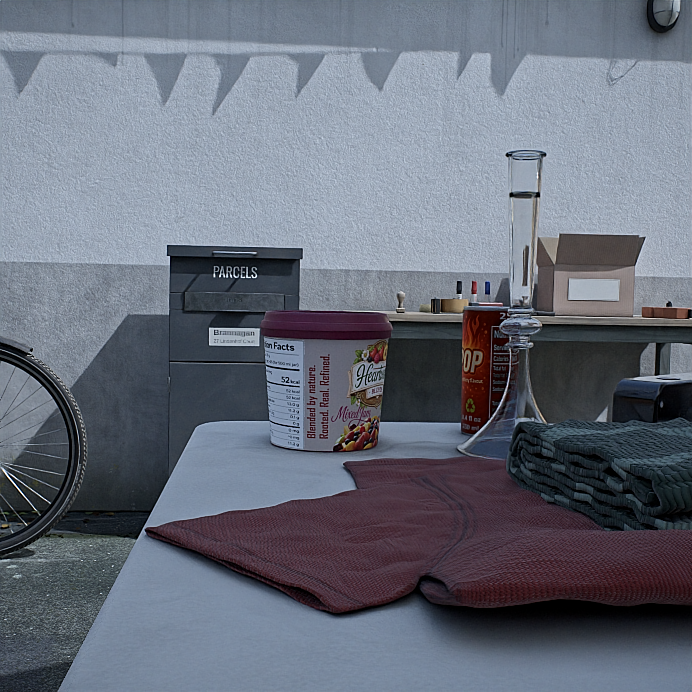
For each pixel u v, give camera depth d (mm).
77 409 2898
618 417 780
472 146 3596
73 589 2632
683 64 3651
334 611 370
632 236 3281
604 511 480
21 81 3433
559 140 3625
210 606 379
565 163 3633
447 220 3605
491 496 555
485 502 534
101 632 348
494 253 3629
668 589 349
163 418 3553
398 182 3579
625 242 3290
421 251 3603
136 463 3555
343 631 354
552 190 3635
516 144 3611
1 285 3470
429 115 3574
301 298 3573
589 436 531
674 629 364
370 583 400
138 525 3372
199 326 3104
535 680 313
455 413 3654
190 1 3470
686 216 3689
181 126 3494
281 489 607
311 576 404
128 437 3546
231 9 3485
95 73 3455
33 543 3094
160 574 420
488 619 371
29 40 3427
